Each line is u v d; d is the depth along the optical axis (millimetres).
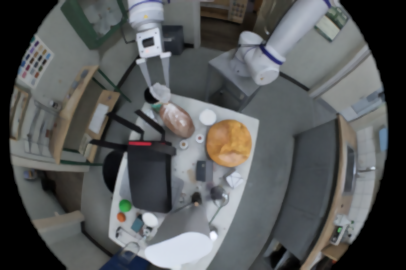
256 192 1236
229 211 426
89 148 1046
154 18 182
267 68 449
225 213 424
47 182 876
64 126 608
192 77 1671
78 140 1065
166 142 415
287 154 1349
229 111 545
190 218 290
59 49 378
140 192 389
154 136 517
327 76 1035
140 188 390
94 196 1185
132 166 396
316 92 1421
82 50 693
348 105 967
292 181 1106
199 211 349
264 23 733
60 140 572
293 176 1180
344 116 1286
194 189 456
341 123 527
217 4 1961
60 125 613
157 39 231
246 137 422
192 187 459
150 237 384
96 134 1124
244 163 481
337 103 1182
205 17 2260
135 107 1554
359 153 388
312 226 476
